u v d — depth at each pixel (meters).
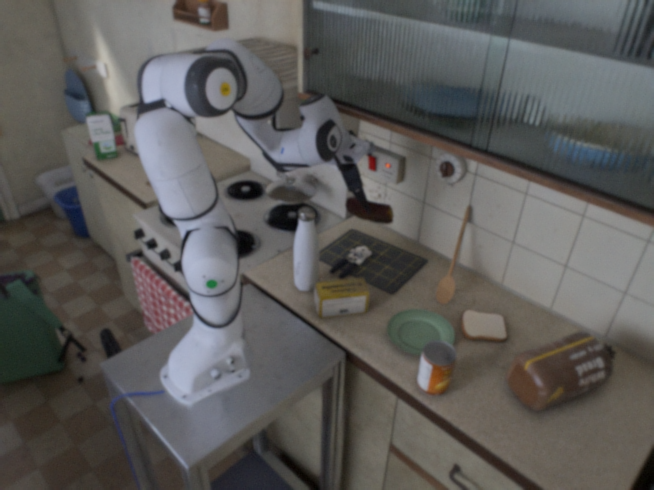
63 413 2.200
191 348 1.161
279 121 1.432
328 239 1.719
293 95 1.428
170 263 1.775
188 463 1.028
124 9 2.533
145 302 1.929
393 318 1.377
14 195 3.460
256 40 1.859
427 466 1.303
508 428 1.114
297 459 1.887
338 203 1.845
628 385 1.218
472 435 1.098
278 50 1.741
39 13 3.110
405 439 1.327
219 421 1.113
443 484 1.287
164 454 2.051
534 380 1.101
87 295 2.855
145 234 1.846
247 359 1.218
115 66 2.857
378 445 1.435
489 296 1.488
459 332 1.361
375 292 1.493
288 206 1.891
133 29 2.545
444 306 1.448
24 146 3.375
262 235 1.756
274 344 1.309
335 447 1.499
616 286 1.274
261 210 1.895
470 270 1.587
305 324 1.373
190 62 0.866
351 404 1.453
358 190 1.371
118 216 2.266
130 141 2.216
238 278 1.079
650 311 1.235
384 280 1.537
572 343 1.168
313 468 1.815
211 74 0.851
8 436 2.096
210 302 1.079
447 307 1.444
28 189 3.510
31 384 2.326
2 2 2.949
